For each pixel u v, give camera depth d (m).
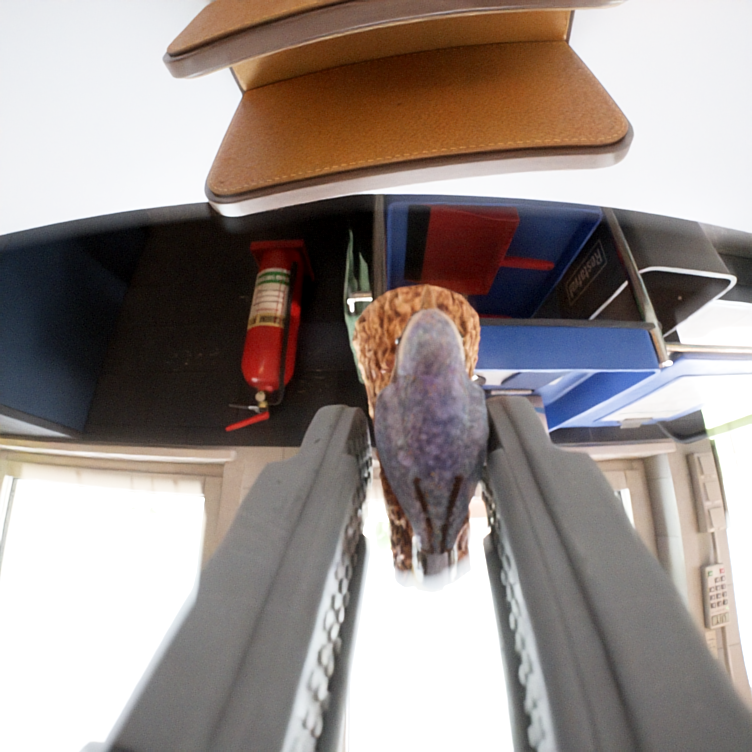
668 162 0.254
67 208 0.299
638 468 0.985
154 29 0.168
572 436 0.936
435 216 0.649
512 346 0.465
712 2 0.146
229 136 0.185
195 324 1.097
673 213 0.309
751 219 0.294
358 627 0.053
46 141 0.227
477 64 0.170
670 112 0.211
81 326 0.953
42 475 0.981
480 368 0.454
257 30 0.115
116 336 1.090
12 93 0.187
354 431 0.073
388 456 0.062
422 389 0.058
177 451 0.910
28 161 0.240
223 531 0.848
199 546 0.910
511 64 0.165
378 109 0.166
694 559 0.779
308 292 1.132
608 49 0.179
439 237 0.704
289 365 0.907
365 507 0.079
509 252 0.746
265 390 0.891
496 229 0.678
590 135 0.133
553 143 0.134
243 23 0.116
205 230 1.258
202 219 1.283
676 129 0.223
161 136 0.245
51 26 0.157
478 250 0.739
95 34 0.164
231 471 0.906
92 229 0.967
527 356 0.459
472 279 0.839
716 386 0.562
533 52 0.169
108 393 1.011
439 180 0.152
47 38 0.162
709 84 0.184
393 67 0.183
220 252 1.212
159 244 1.242
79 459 1.025
